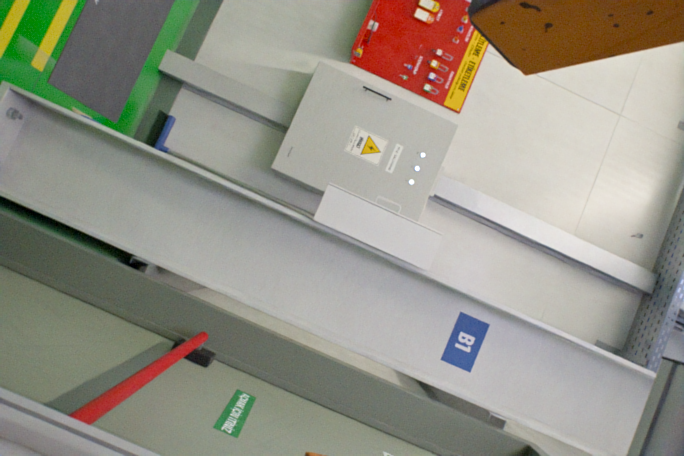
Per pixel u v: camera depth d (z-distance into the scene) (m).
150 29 2.331
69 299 1.429
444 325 1.798
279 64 2.725
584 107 2.840
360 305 1.781
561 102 2.831
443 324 1.798
